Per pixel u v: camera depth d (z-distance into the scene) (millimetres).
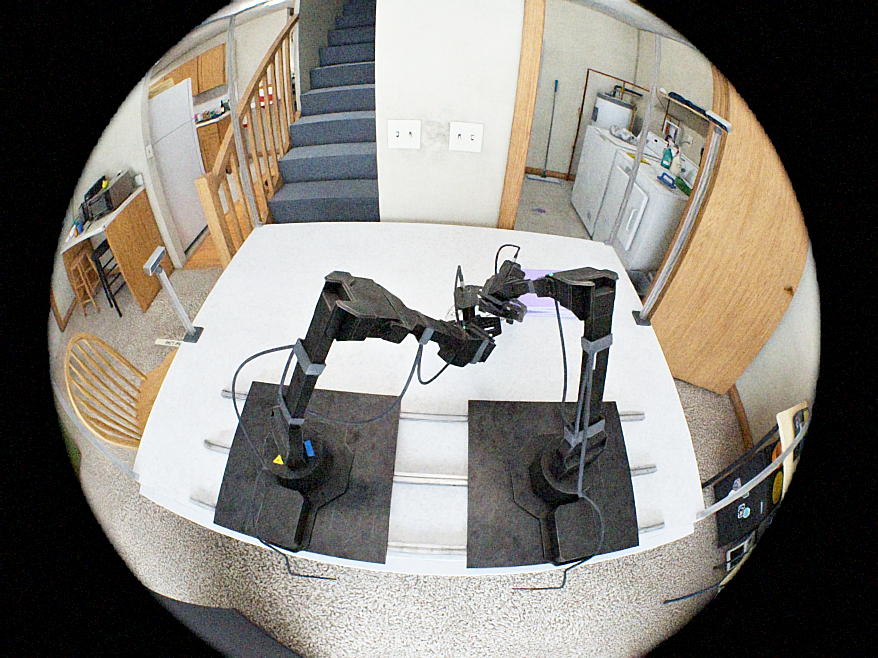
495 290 705
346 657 850
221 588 966
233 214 1576
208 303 992
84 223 1509
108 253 2210
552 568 543
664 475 660
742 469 1076
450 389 828
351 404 759
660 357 910
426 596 1098
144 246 1947
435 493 657
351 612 1020
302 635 897
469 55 861
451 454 717
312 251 1177
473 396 816
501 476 659
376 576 1148
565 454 524
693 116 1819
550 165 3659
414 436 743
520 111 998
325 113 2168
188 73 2605
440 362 879
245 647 566
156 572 864
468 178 1232
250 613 915
